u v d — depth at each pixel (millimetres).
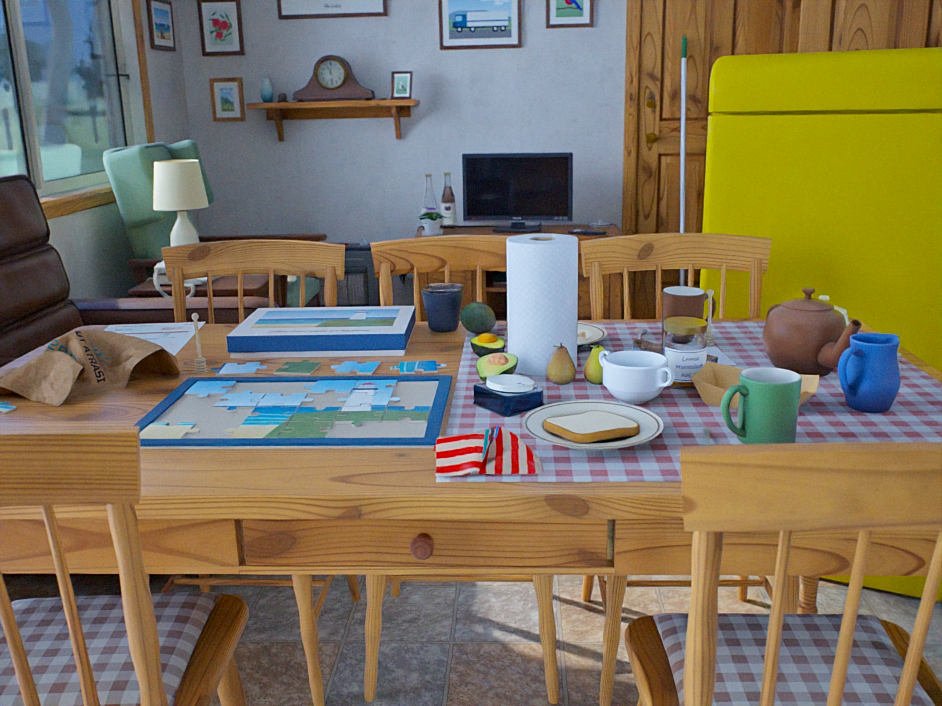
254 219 5025
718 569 910
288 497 1155
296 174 4950
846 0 3526
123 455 953
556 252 1562
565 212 4659
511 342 1638
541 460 1242
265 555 1236
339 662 2098
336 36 4753
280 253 2156
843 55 2120
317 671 1928
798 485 845
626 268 2122
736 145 2247
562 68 4742
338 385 1566
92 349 1656
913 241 2113
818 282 2230
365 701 1960
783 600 913
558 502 1140
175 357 1712
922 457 826
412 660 2099
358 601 2351
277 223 5025
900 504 839
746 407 1262
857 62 2095
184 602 1429
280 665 2092
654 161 4845
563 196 4640
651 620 1409
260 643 2179
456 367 1682
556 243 1560
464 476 1196
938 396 1461
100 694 1212
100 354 1686
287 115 4853
